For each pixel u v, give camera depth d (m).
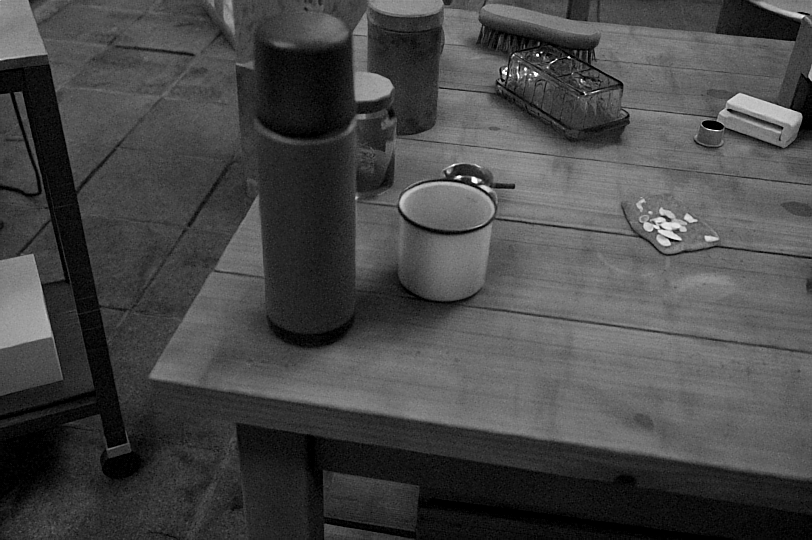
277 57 0.602
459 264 0.777
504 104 1.136
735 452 0.667
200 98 2.932
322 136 0.639
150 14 3.525
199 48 3.267
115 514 1.576
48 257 2.189
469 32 1.332
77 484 1.628
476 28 1.346
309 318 0.728
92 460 1.674
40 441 1.709
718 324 0.790
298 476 0.825
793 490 0.657
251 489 0.848
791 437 0.682
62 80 3.008
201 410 0.723
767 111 1.067
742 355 0.757
